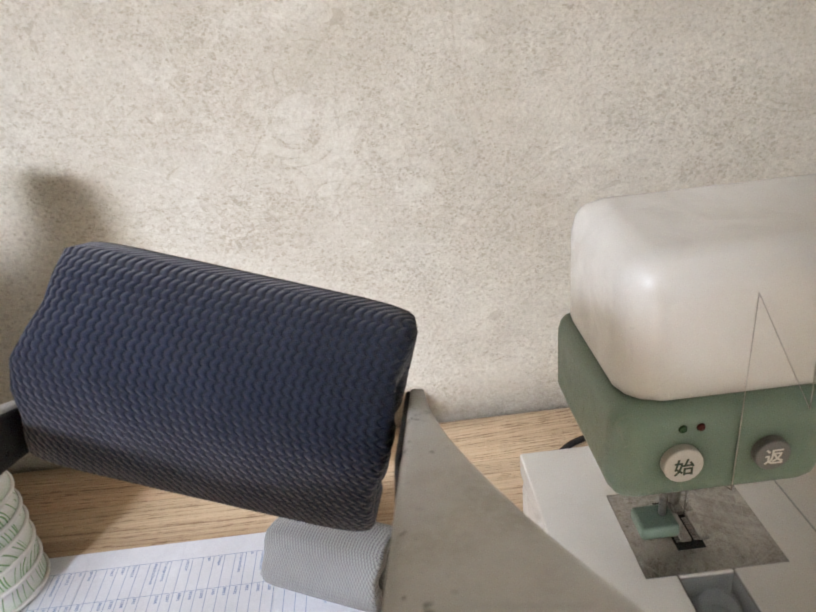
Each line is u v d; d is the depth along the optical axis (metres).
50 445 0.164
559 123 0.549
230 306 0.160
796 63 0.541
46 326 0.155
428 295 0.607
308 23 0.506
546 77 0.533
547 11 0.513
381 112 0.537
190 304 0.160
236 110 0.529
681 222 0.312
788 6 0.522
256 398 0.152
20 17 0.492
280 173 0.552
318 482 0.156
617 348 0.307
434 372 0.642
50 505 0.606
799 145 0.570
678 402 0.306
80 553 0.551
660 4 0.516
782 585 0.361
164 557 0.538
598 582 0.082
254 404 0.152
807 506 0.408
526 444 0.617
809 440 0.313
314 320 0.160
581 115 0.548
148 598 0.504
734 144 0.566
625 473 0.317
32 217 0.555
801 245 0.285
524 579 0.082
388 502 0.569
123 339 0.155
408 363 0.168
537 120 0.547
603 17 0.517
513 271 0.602
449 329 0.623
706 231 0.300
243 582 0.508
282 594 0.495
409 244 0.585
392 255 0.589
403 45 0.517
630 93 0.543
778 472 0.321
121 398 0.153
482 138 0.550
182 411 0.152
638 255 0.292
